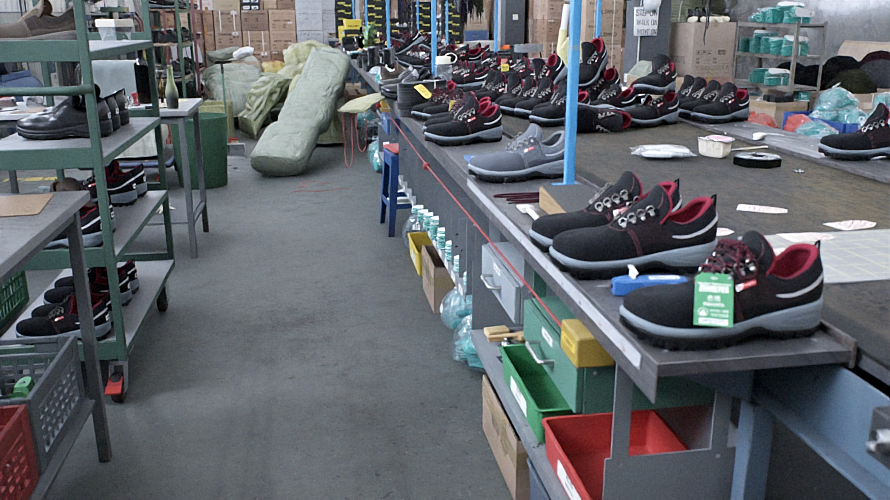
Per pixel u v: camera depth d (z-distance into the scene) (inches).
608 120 122.49
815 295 45.04
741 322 44.33
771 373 51.69
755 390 51.97
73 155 91.21
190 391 105.10
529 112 137.95
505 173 86.82
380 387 106.04
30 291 143.08
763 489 52.23
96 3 536.91
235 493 82.77
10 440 65.04
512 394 80.62
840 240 64.69
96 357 85.55
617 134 121.49
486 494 82.46
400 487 83.72
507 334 92.63
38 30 95.34
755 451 51.29
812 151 106.26
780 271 47.59
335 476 85.74
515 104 142.47
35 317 101.58
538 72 158.61
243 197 215.29
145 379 108.58
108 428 95.81
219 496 82.27
